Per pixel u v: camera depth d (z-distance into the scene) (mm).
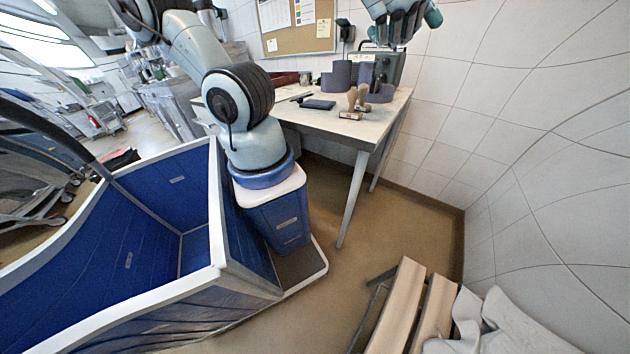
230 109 259
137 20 171
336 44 745
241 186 389
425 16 182
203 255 671
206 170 619
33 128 267
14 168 1121
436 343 229
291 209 441
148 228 553
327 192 1168
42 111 3493
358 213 1005
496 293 282
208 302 246
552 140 390
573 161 327
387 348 258
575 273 257
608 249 245
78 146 326
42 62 2370
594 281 242
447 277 657
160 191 570
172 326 253
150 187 538
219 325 412
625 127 296
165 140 2313
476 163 654
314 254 665
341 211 1029
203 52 226
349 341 539
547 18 318
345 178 1266
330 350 522
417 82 636
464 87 526
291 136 1232
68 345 132
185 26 201
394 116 385
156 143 2276
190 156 553
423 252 771
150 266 480
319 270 614
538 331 230
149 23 182
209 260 653
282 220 455
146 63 1999
